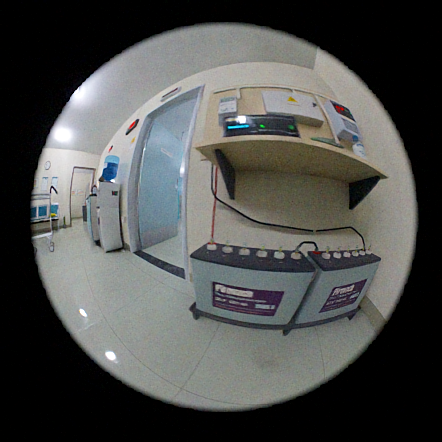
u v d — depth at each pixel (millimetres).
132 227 1178
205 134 677
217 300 413
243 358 214
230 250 460
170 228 1992
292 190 563
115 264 774
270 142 291
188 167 754
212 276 409
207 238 753
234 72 519
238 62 446
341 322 187
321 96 300
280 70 353
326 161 295
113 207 1043
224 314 415
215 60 417
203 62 438
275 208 605
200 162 723
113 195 1022
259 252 430
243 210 664
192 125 713
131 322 284
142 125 970
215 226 727
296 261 358
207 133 672
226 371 142
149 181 1371
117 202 1101
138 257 1076
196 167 736
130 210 1137
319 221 520
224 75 559
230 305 396
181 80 728
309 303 289
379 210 229
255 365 163
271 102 428
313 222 535
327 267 267
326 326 235
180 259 1232
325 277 269
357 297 175
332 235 490
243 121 321
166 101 805
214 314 433
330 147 210
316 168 394
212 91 615
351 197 390
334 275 253
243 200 659
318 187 505
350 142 327
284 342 261
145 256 1143
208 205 730
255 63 403
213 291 413
